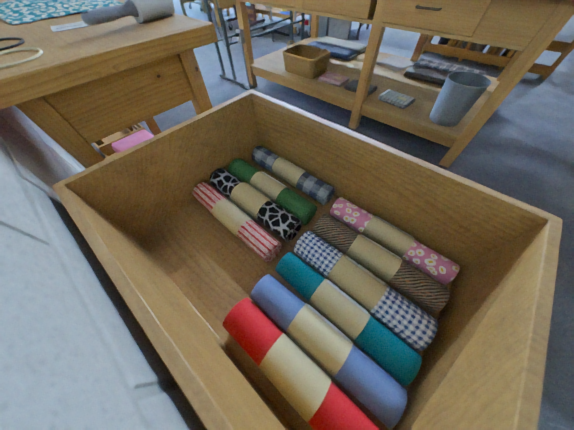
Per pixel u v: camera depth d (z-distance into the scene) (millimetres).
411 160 372
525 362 199
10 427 92
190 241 509
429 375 315
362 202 527
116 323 220
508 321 247
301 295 430
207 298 429
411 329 339
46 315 155
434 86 1764
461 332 311
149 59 440
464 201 356
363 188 493
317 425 279
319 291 377
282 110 505
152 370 207
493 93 1099
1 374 104
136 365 193
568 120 1824
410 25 1143
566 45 2184
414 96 1666
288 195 514
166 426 164
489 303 296
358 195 520
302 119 481
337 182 541
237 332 342
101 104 462
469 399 228
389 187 441
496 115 1889
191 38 477
